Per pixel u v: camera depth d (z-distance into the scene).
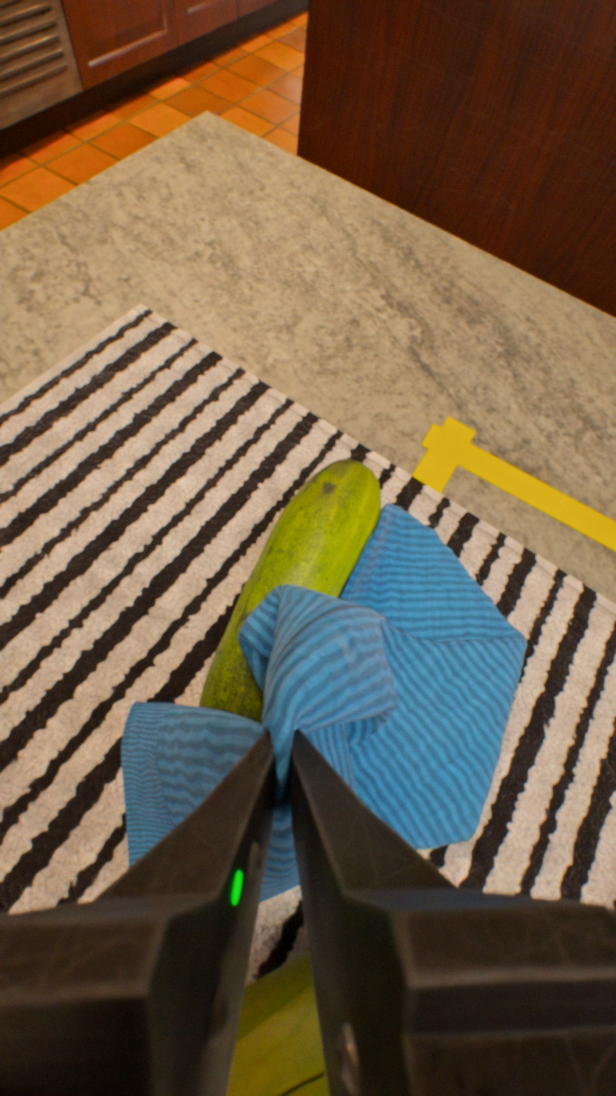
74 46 1.404
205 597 0.230
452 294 0.360
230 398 0.283
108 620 0.219
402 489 0.272
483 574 0.257
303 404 0.294
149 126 1.643
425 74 0.517
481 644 0.222
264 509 0.255
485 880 0.196
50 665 0.207
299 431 0.280
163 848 0.068
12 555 0.225
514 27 0.455
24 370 0.276
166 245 0.338
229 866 0.065
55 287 0.306
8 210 1.369
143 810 0.178
